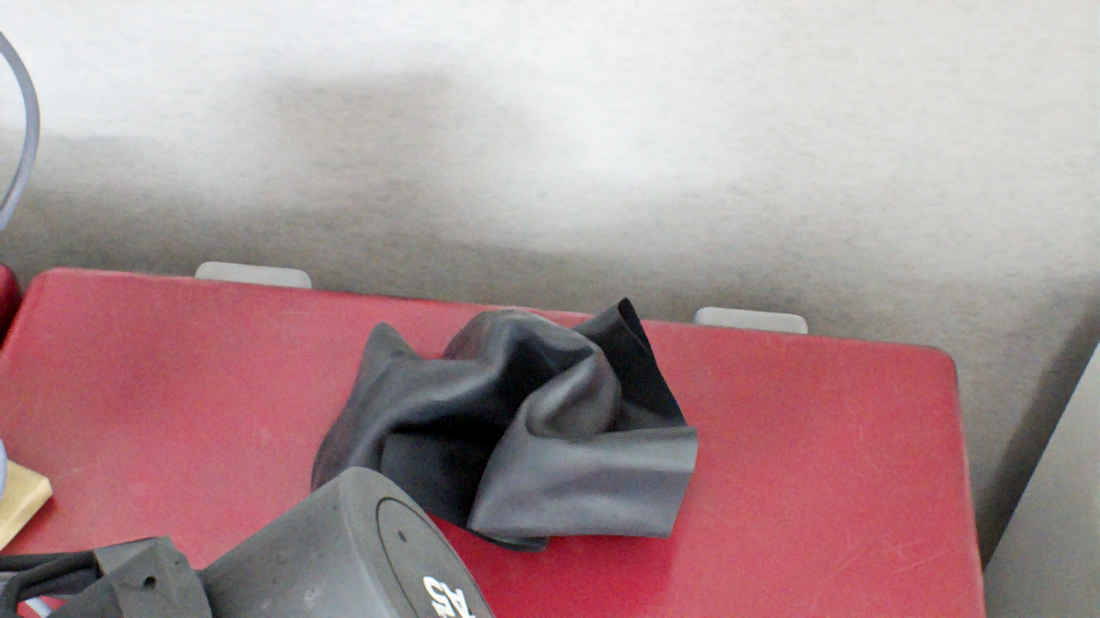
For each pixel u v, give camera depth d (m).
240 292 0.709
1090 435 0.784
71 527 0.620
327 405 0.667
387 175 0.802
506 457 0.575
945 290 0.838
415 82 0.750
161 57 0.751
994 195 0.779
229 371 0.677
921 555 0.631
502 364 0.599
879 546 0.633
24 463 0.640
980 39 0.703
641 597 0.611
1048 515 0.841
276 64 0.749
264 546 0.281
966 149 0.756
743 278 0.843
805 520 0.640
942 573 0.626
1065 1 0.684
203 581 0.284
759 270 0.837
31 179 0.827
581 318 0.711
